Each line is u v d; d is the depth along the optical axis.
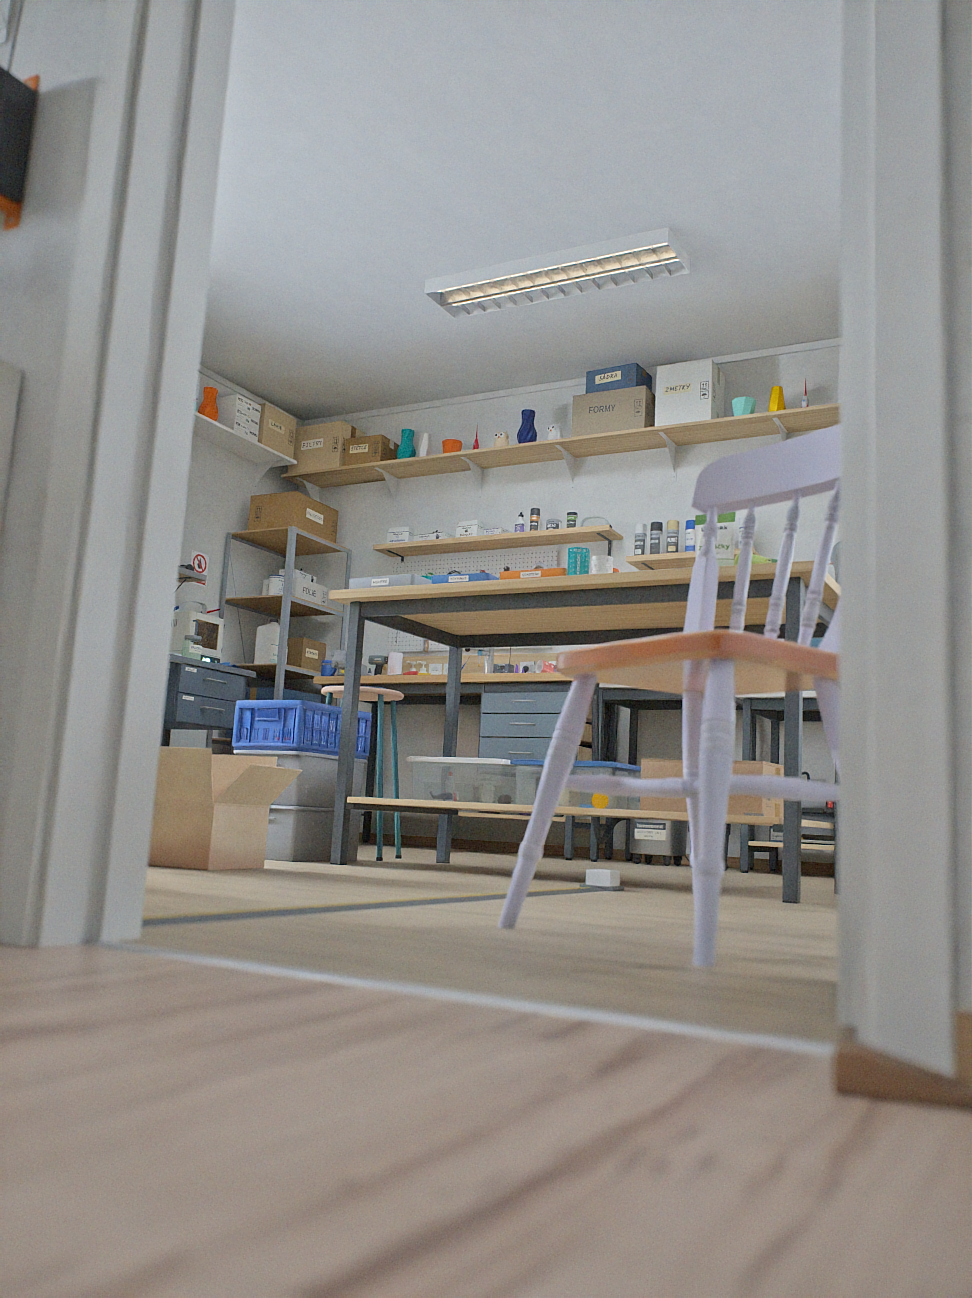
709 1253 0.456
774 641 1.595
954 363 0.879
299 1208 0.481
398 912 1.957
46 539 1.349
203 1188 0.499
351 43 3.668
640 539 5.793
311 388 6.693
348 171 4.402
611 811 3.132
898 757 0.838
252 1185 0.507
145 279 1.427
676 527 5.700
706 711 1.554
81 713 1.316
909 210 0.905
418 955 1.372
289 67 3.804
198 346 1.509
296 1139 0.581
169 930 1.492
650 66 3.699
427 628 4.072
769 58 3.630
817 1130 0.656
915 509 0.863
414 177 4.419
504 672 5.850
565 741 1.812
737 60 3.647
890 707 0.847
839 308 5.315
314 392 6.755
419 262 5.096
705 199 4.460
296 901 2.070
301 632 6.979
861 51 0.961
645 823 5.202
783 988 1.257
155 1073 0.705
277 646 6.395
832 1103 0.725
